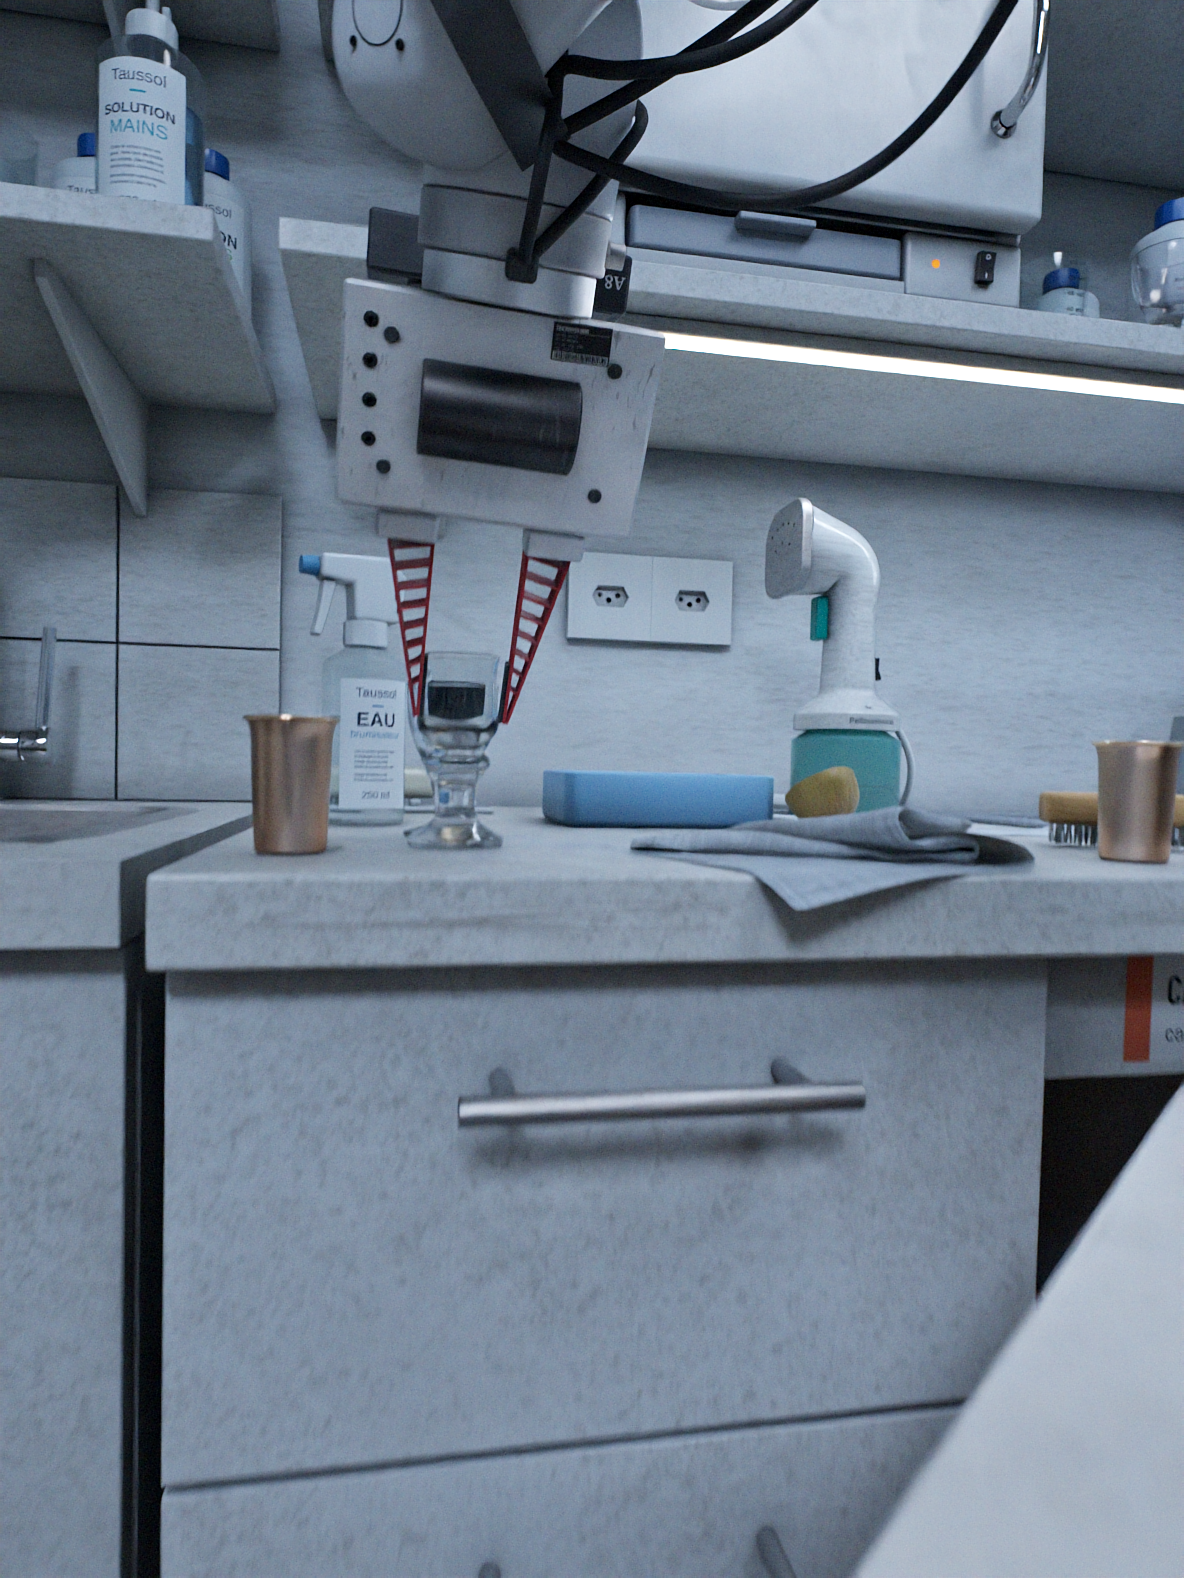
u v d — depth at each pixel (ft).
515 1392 1.371
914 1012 1.464
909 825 1.533
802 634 3.423
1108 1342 0.681
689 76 2.194
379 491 1.342
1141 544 3.662
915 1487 0.542
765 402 2.848
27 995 1.384
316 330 2.439
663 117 2.186
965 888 1.396
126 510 2.965
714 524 3.347
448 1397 1.353
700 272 2.226
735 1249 1.425
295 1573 1.323
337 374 2.716
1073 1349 0.672
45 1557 1.417
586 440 1.347
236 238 2.714
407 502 1.355
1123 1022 1.604
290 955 1.224
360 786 2.098
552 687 3.264
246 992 1.282
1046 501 3.581
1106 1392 0.626
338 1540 1.332
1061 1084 2.824
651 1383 1.408
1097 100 3.142
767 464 3.375
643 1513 1.414
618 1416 1.401
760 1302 1.435
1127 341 2.437
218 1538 1.302
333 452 3.103
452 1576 1.364
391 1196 1.328
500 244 1.179
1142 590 3.670
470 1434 1.361
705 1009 1.402
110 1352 1.423
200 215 2.023
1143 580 3.669
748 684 3.393
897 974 1.456
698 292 2.227
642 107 1.234
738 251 2.318
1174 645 3.705
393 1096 1.323
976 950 1.403
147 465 2.976
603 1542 1.404
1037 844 2.049
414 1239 1.336
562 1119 1.221
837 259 2.365
